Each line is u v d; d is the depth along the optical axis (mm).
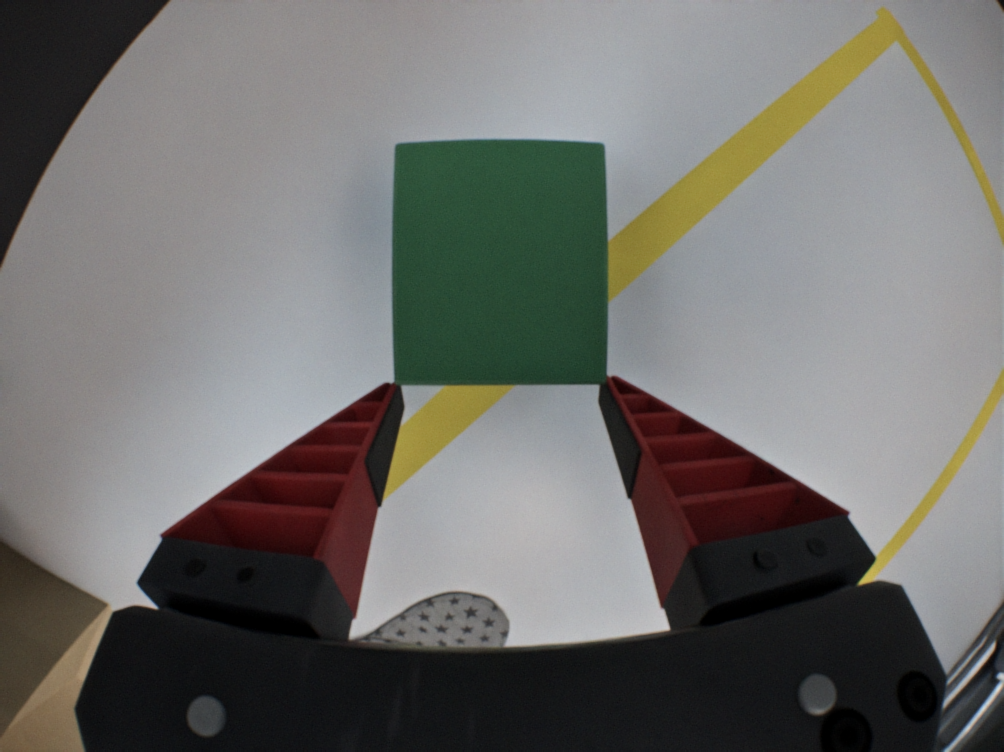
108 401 214
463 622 232
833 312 212
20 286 200
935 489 233
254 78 188
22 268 198
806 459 225
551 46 190
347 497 81
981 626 273
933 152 195
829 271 209
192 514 71
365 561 87
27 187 180
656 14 186
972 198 199
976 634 275
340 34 186
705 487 90
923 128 192
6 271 197
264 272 206
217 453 220
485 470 222
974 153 192
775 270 209
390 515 226
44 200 191
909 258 207
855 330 214
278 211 201
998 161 192
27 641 158
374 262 206
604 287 116
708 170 201
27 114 138
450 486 223
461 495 224
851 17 180
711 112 196
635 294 210
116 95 183
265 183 199
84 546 232
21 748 95
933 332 215
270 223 202
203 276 205
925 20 174
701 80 193
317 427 105
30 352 208
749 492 77
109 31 151
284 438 219
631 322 212
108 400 214
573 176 111
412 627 234
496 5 185
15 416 215
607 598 235
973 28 168
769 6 182
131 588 236
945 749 504
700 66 191
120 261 201
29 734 112
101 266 201
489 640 236
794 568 58
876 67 186
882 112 192
